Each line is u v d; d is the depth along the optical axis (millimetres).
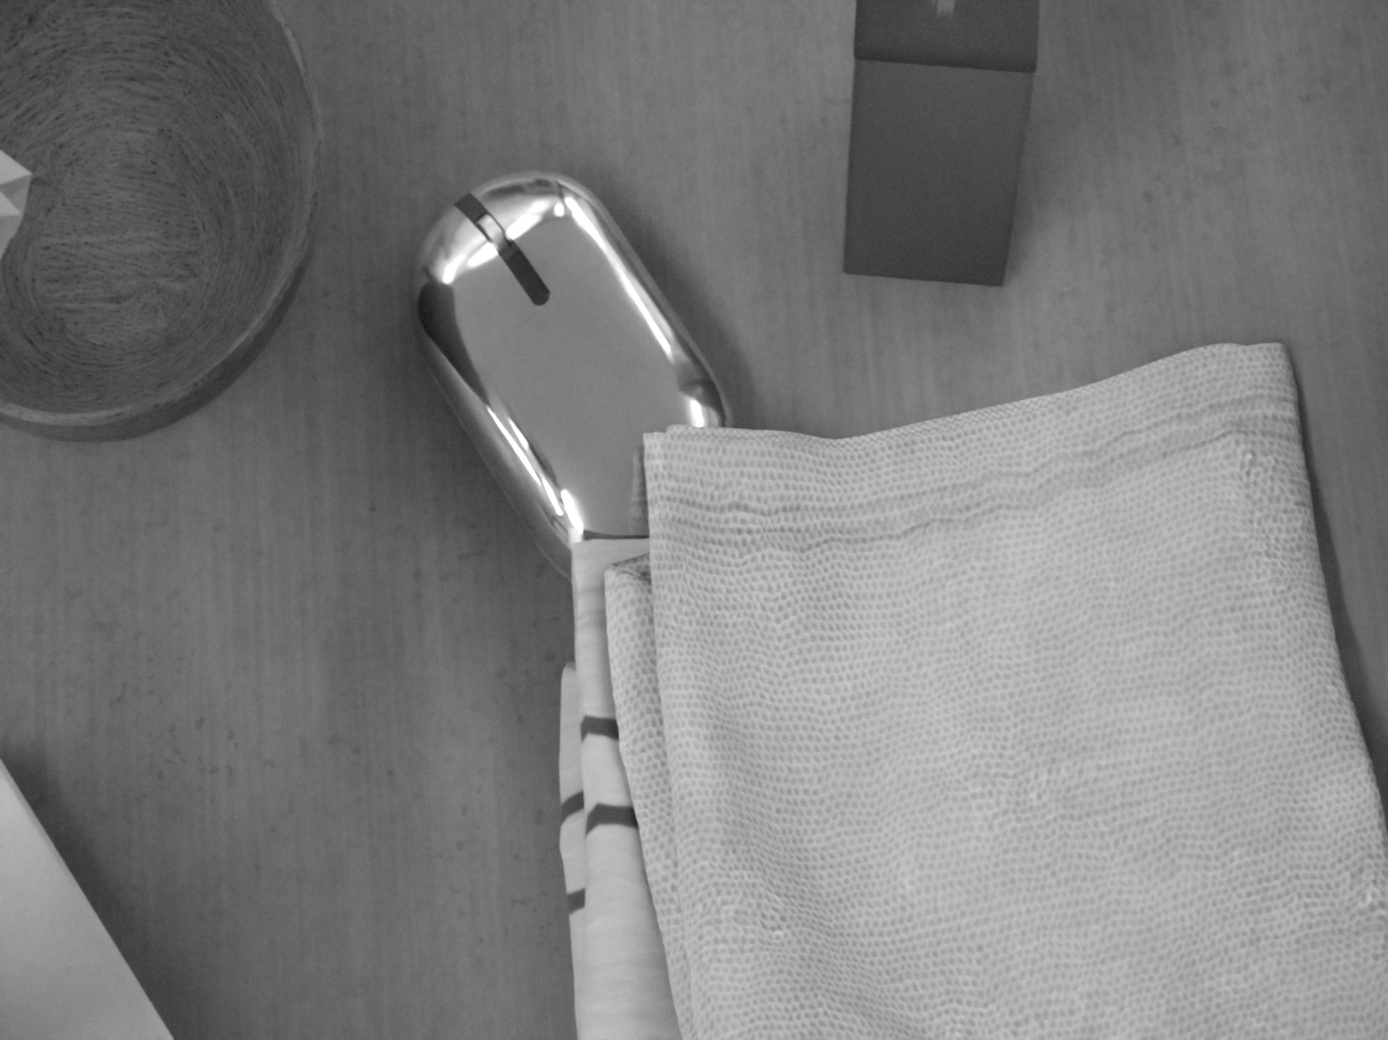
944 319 928
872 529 904
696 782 858
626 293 904
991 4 843
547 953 875
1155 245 934
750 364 924
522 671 899
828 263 933
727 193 940
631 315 902
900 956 855
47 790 890
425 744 893
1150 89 949
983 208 895
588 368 896
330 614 904
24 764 892
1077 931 860
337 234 937
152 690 898
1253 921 853
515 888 881
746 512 894
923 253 918
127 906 880
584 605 882
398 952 876
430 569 907
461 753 892
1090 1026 852
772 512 897
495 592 905
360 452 918
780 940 843
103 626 903
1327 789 868
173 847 885
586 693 878
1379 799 868
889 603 896
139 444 919
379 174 942
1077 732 877
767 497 897
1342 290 930
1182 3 957
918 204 896
